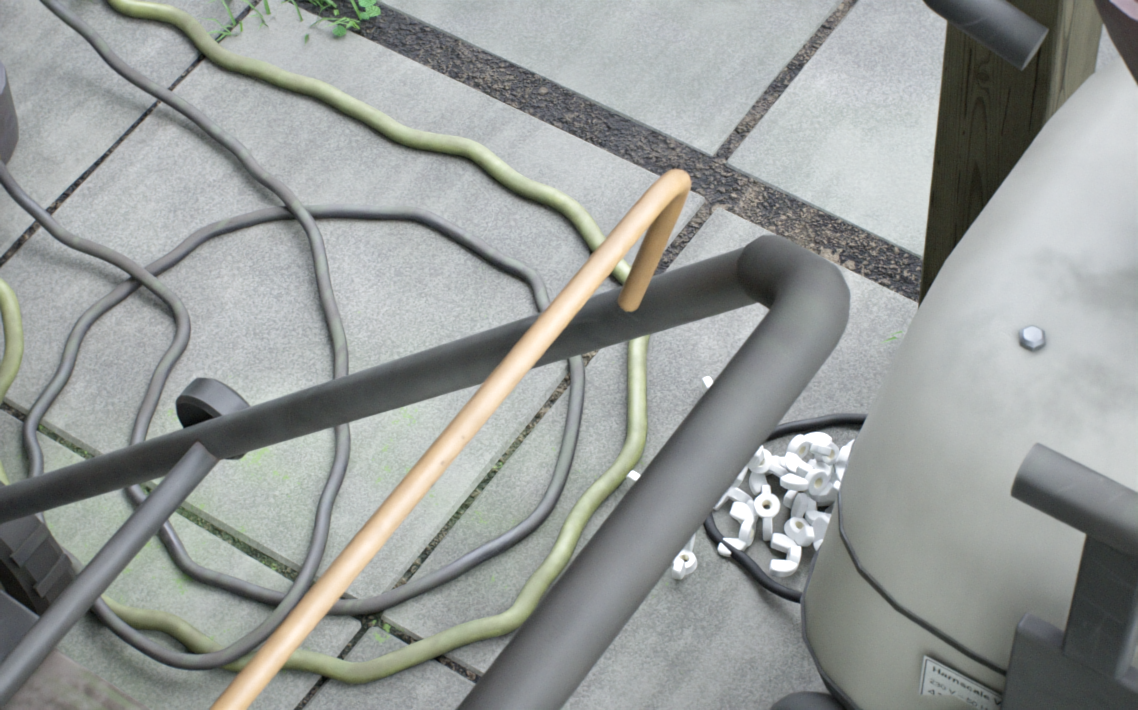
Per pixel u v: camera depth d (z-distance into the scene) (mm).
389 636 2068
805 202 2313
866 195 2314
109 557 1394
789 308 959
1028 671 1259
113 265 2299
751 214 2309
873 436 1371
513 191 2325
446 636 2049
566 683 880
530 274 2262
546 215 2313
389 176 2347
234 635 2075
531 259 2285
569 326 1135
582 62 2420
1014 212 1378
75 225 2328
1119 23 1138
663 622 2067
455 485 2150
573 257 2285
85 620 2088
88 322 2253
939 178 1876
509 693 869
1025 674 1262
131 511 2148
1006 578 1314
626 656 2050
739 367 945
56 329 2260
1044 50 1723
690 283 1063
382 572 2104
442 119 2384
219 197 2340
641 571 901
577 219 2293
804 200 2314
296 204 2302
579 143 2361
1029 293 1330
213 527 2140
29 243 2318
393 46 2444
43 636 1367
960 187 1870
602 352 2225
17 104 2418
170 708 2038
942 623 1352
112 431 2195
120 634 2049
